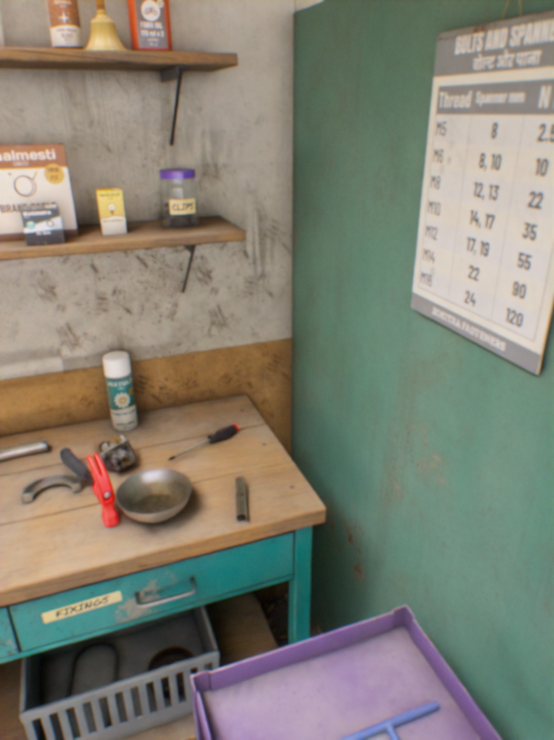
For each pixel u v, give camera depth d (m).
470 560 0.955
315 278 1.389
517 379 0.784
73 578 1.007
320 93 1.213
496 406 0.834
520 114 0.696
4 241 1.135
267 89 1.325
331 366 1.379
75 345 1.406
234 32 1.253
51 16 1.033
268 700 0.899
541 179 0.681
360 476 1.319
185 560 1.108
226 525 1.109
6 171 1.088
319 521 1.164
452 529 0.992
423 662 0.958
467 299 0.845
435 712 0.879
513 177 0.722
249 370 1.609
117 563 1.027
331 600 1.635
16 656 1.059
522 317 0.745
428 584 1.099
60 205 1.142
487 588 0.922
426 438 1.026
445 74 0.814
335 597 1.600
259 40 1.278
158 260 1.395
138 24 1.080
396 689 0.914
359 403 1.265
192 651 1.609
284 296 1.555
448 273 0.878
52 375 1.416
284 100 1.349
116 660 1.563
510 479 0.829
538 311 0.717
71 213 1.155
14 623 1.027
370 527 1.310
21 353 1.368
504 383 0.810
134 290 1.403
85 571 1.010
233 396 1.625
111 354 1.387
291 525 1.141
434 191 0.880
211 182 1.365
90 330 1.404
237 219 1.423
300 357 1.571
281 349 1.619
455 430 0.939
